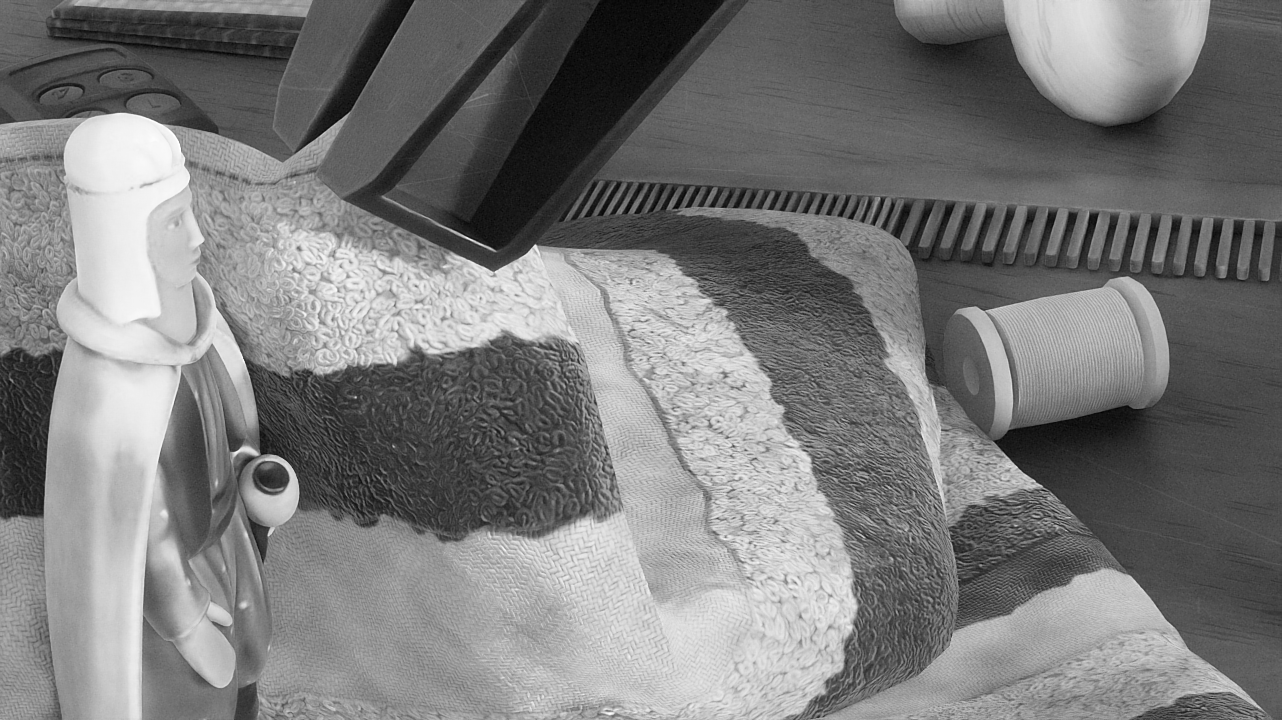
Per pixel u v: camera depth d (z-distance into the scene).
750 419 0.494
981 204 0.651
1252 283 0.621
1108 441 0.568
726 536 0.463
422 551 0.440
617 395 0.498
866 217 0.648
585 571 0.429
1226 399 0.580
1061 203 0.649
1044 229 0.645
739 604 0.446
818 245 0.554
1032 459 0.563
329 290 0.427
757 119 0.704
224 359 0.437
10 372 0.474
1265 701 0.491
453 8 0.405
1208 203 0.646
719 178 0.667
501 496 0.429
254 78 0.739
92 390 0.409
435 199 0.423
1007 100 0.708
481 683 0.447
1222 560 0.530
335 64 0.425
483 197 0.426
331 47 0.428
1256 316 0.609
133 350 0.410
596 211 0.656
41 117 0.691
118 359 0.410
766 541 0.462
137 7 0.763
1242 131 0.688
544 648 0.437
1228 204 0.645
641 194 0.663
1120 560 0.531
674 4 0.407
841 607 0.458
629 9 0.414
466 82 0.398
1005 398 0.556
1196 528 0.539
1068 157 0.679
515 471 0.428
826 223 0.568
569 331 0.438
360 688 0.462
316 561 0.458
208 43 0.755
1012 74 0.721
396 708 0.459
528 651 0.439
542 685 0.443
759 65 0.732
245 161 0.429
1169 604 0.518
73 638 0.419
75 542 0.413
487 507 0.430
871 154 0.684
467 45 0.399
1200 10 0.687
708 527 0.466
